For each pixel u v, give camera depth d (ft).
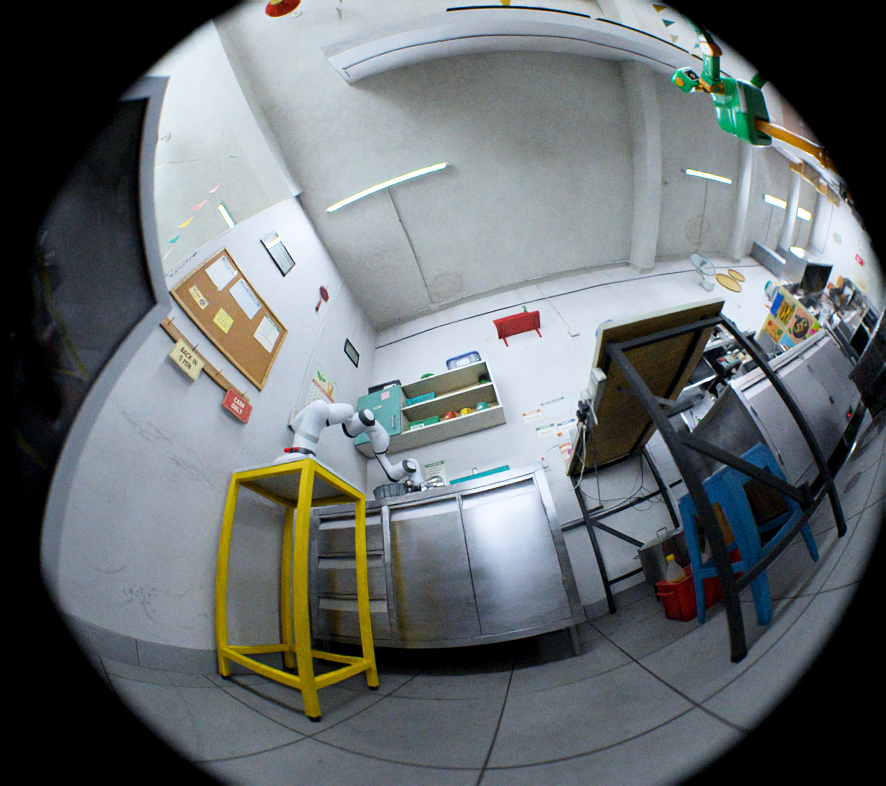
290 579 2.971
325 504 3.411
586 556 4.112
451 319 9.587
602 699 0.895
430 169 5.802
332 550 3.518
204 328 2.628
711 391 4.628
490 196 6.821
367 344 9.175
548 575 2.638
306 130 4.137
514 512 3.253
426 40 1.947
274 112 3.274
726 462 1.254
